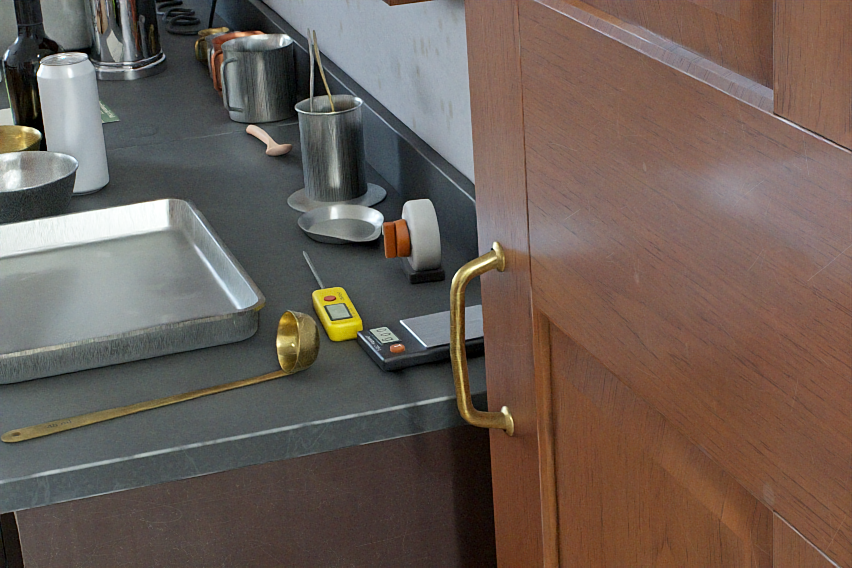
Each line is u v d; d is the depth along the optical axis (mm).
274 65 2440
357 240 2010
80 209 2175
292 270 1943
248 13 2829
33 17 2309
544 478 1374
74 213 2050
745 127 977
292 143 2368
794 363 972
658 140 1081
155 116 2526
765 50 957
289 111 2473
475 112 1370
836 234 908
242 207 2144
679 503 1151
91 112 2193
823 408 950
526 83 1263
